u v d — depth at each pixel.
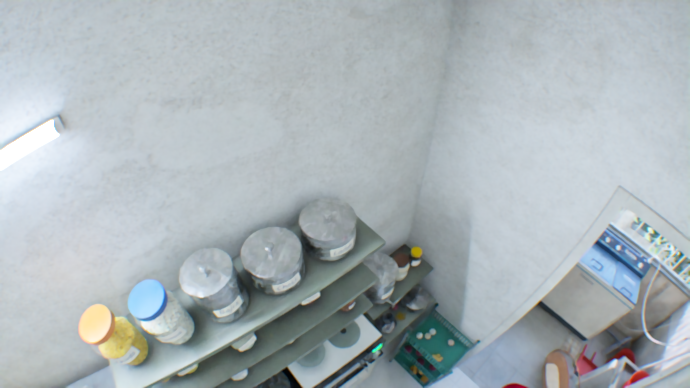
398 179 1.279
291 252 0.763
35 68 0.307
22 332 0.455
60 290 0.516
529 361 1.926
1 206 0.345
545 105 0.779
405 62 0.898
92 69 0.385
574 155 0.754
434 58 0.982
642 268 1.535
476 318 1.508
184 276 0.634
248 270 0.721
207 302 0.617
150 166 0.562
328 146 0.888
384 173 1.177
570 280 1.923
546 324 2.161
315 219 0.850
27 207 0.392
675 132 0.427
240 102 0.628
